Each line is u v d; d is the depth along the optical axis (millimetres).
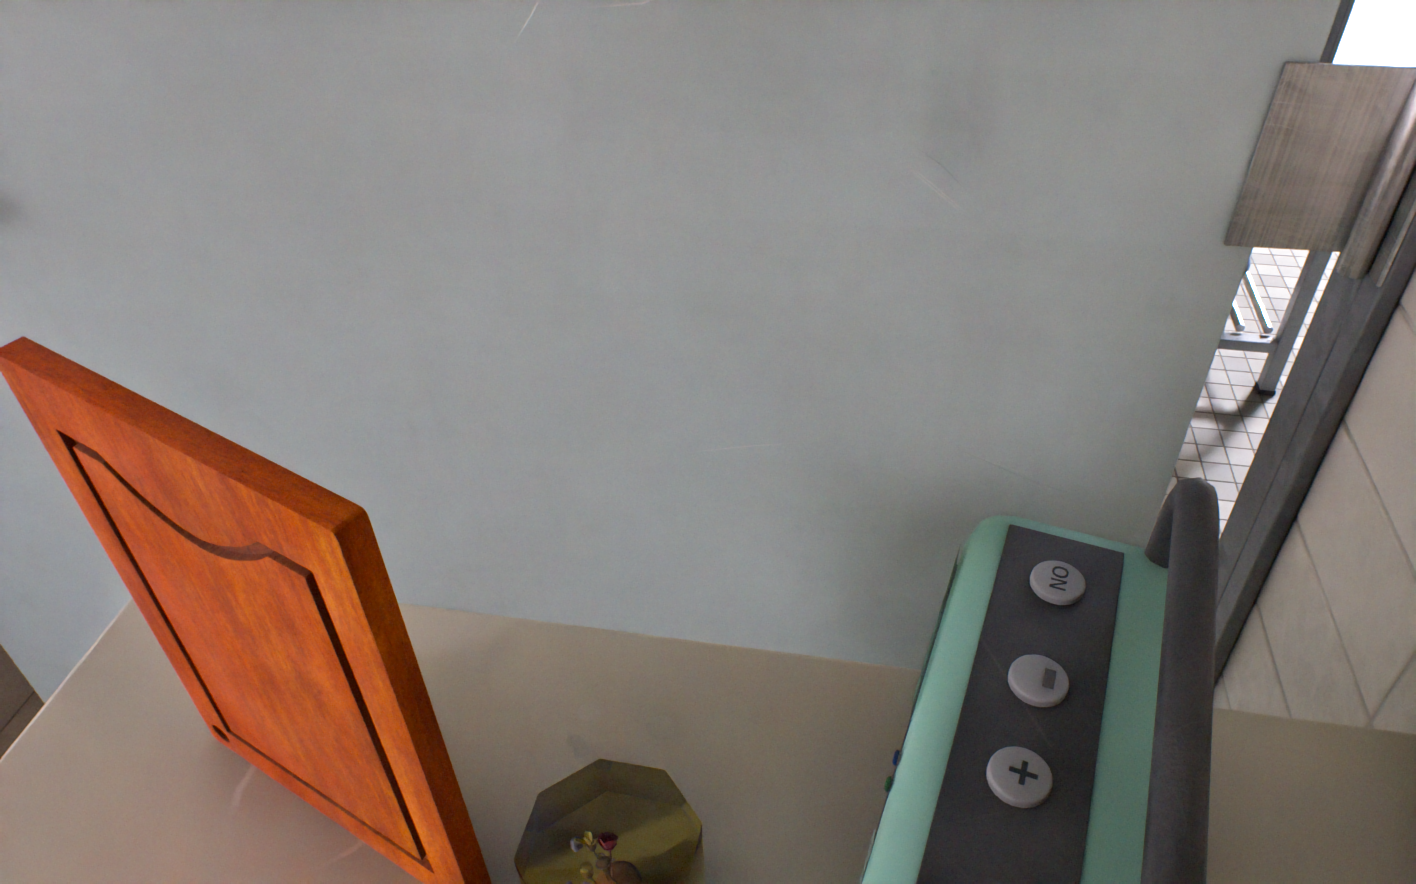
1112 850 287
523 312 650
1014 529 383
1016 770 302
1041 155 541
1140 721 319
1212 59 499
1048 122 529
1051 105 523
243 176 612
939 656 346
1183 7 485
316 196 614
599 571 800
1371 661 529
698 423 690
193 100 583
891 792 315
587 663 467
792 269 604
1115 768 307
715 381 665
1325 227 542
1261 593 682
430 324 665
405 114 572
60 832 405
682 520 752
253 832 405
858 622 799
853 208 574
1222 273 571
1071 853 286
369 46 549
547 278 631
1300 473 615
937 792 301
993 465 680
